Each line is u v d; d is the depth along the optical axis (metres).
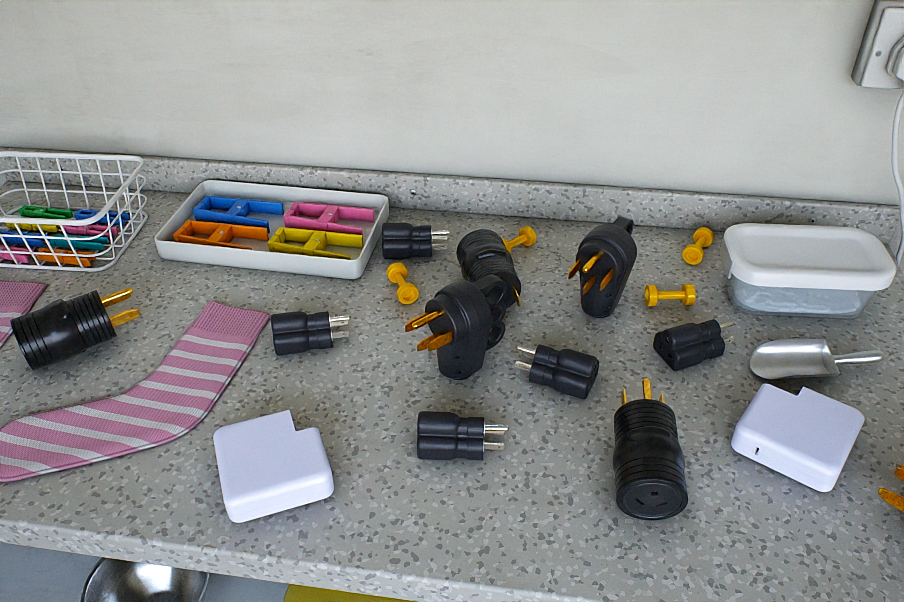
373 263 0.948
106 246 0.985
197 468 0.705
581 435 0.729
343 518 0.661
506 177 1.006
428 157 1.006
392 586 0.627
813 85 0.873
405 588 0.625
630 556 0.628
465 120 0.966
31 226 1.004
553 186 0.989
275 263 0.926
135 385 0.784
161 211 1.049
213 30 0.944
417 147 0.999
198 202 1.043
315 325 0.817
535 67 0.911
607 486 0.683
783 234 0.872
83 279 0.931
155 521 0.661
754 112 0.903
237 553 0.636
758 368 0.794
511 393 0.773
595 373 0.775
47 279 0.932
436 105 0.960
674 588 0.605
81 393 0.781
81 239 0.902
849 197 0.949
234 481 0.650
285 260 0.920
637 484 0.622
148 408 0.758
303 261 0.915
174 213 0.988
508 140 0.974
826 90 0.874
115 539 0.650
